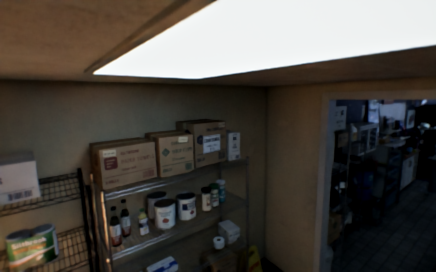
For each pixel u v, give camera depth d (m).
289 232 2.742
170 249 2.207
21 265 1.241
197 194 2.327
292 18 0.337
